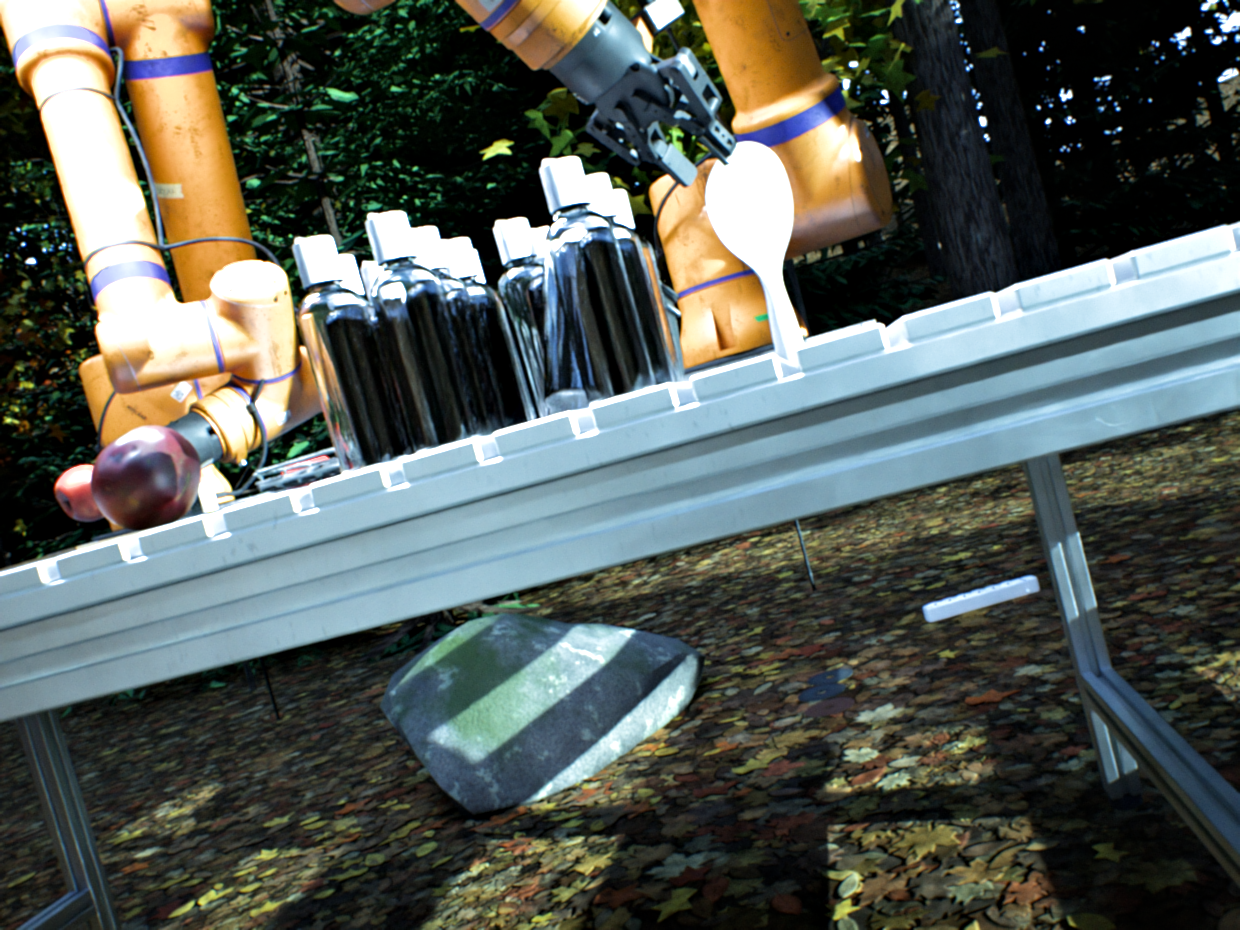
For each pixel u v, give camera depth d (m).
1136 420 0.477
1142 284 0.462
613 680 2.748
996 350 0.475
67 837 2.015
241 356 1.480
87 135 1.500
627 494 0.518
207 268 1.775
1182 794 1.219
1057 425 0.483
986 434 0.488
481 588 0.535
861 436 0.508
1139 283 0.462
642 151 0.996
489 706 2.624
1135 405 0.477
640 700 2.787
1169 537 3.392
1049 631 2.747
